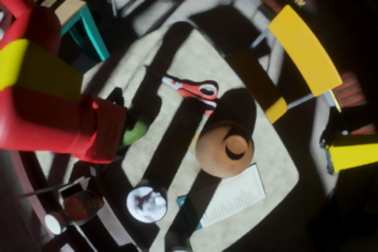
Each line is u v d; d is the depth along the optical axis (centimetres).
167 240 30.3
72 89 13.9
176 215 36.0
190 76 41.9
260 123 42.8
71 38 111.5
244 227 37.6
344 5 59.8
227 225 37.1
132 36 120.7
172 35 43.4
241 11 143.6
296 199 118.9
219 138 32.2
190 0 136.5
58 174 32.5
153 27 124.8
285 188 41.0
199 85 40.7
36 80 8.2
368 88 81.3
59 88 11.6
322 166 128.8
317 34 106.1
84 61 86.7
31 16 6.9
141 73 40.3
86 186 33.1
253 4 148.9
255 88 73.7
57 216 15.6
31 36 7.3
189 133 39.6
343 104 120.6
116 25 120.6
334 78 44.5
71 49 111.0
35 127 8.7
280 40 58.6
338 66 104.9
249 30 139.3
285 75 136.5
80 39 80.3
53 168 32.5
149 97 39.6
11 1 15.3
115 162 36.0
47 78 9.6
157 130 38.7
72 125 13.9
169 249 25.9
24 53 6.2
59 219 15.6
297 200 118.9
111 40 117.6
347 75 99.7
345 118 124.2
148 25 124.5
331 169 122.1
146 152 37.5
